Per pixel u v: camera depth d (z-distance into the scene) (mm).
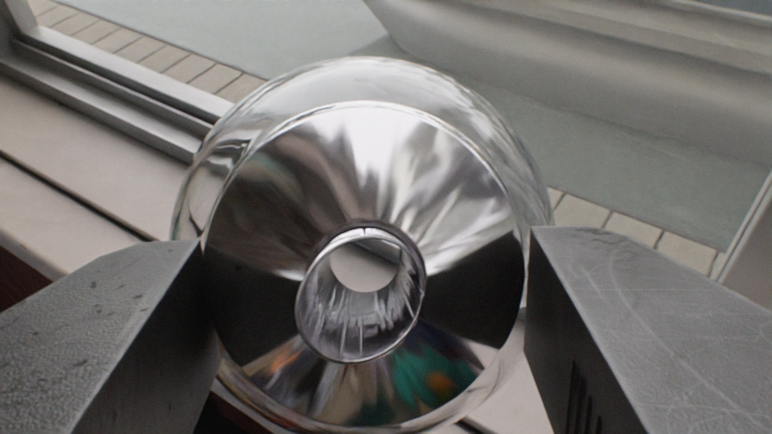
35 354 73
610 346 70
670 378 64
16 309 84
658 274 85
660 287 82
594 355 72
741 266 184
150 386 80
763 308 76
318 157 97
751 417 58
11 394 66
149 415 79
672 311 76
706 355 68
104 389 68
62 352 73
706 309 77
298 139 100
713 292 80
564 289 83
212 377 107
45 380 68
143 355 78
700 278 84
